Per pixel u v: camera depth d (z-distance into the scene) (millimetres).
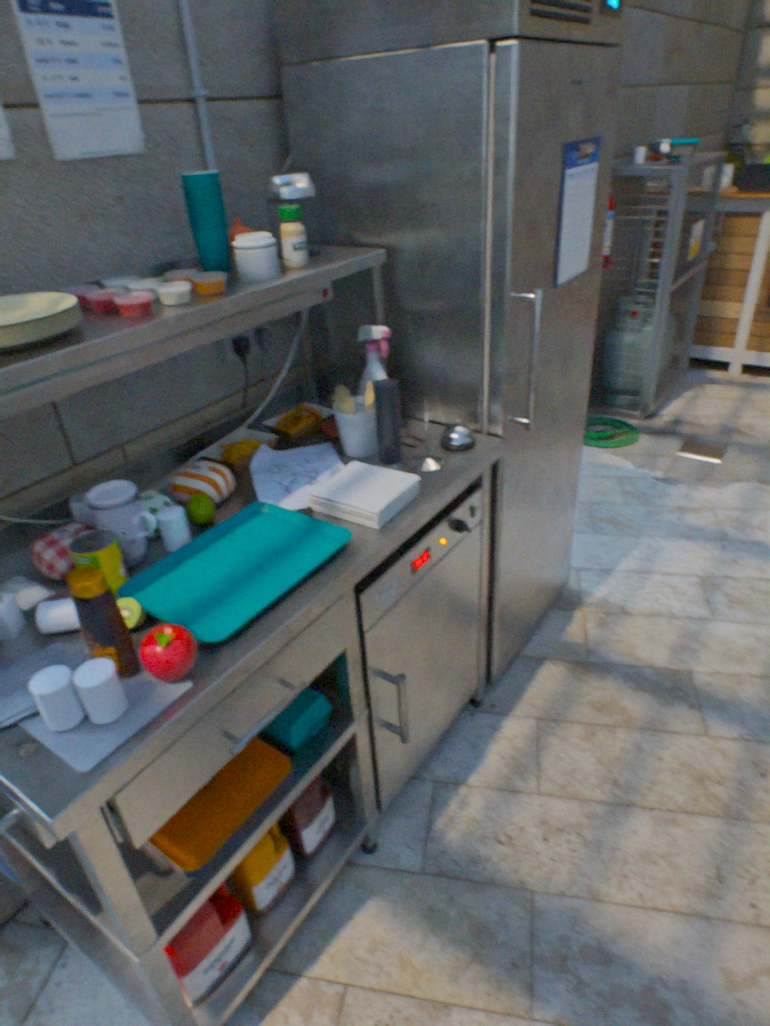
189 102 1432
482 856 1649
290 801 1269
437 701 1747
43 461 1364
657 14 3533
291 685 1094
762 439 3515
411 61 1349
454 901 1560
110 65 1268
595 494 3130
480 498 1638
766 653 2183
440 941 1486
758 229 3895
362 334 1599
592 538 2817
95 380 1112
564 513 2219
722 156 3614
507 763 1878
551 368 1781
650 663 2176
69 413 1383
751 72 5226
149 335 1089
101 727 905
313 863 1515
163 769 931
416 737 1692
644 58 3541
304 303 1479
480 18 1240
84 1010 1412
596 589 2522
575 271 1728
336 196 1596
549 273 1608
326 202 1620
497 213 1389
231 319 1319
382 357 1671
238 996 1296
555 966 1429
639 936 1470
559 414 1927
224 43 1460
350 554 1234
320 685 1499
